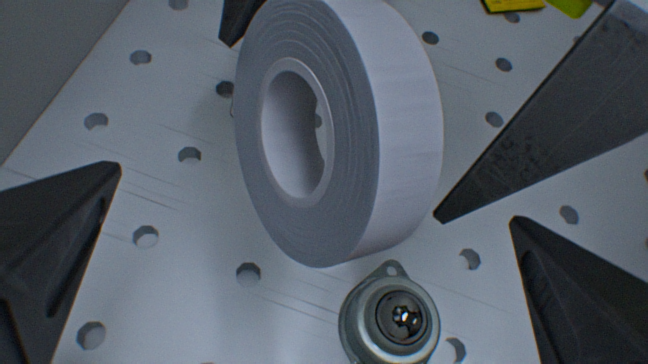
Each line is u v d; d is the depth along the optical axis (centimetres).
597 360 7.8
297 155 14.8
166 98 28.1
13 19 21.9
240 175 26.6
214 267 24.1
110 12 29.3
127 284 23.0
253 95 14.3
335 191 11.6
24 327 6.7
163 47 29.7
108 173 9.6
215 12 31.7
